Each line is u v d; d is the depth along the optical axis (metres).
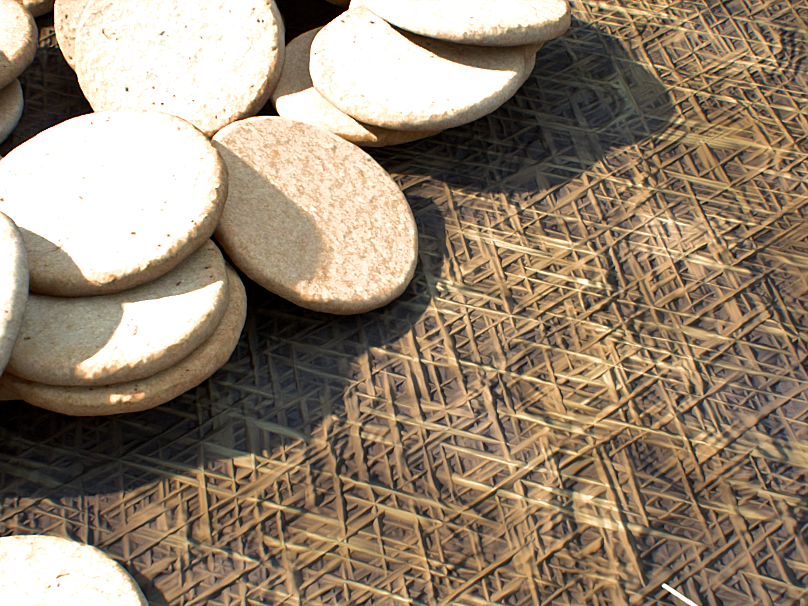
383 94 0.387
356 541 0.310
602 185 0.401
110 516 0.315
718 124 0.422
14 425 0.335
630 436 0.332
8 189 0.344
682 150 0.412
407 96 0.387
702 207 0.393
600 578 0.303
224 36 0.407
